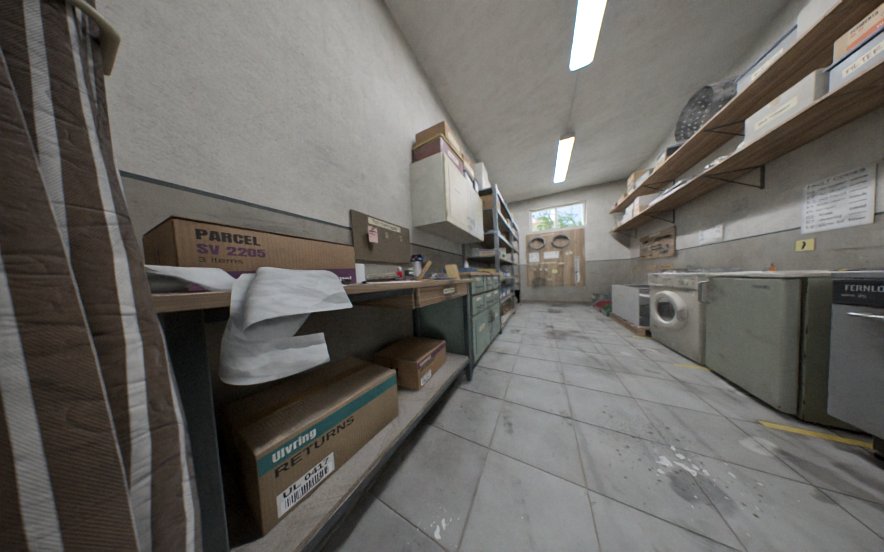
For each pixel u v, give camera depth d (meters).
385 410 0.612
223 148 0.569
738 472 0.592
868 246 0.975
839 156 1.061
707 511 0.498
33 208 0.085
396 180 1.256
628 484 0.567
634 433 0.746
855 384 0.613
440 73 1.631
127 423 0.093
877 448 0.632
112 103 0.422
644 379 1.119
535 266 4.346
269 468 0.363
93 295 0.094
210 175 0.545
